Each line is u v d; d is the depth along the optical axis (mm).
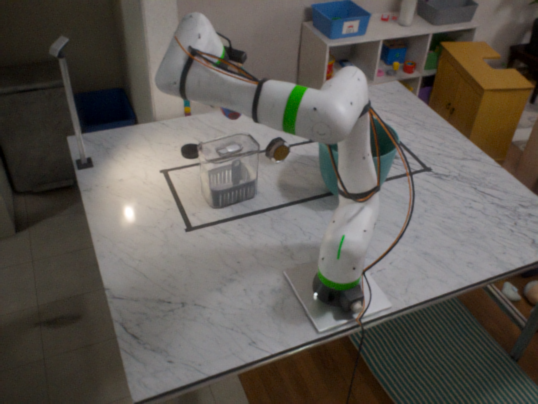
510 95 3259
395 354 2428
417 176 2221
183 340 1538
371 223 1618
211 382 1497
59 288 2601
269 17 3439
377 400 2259
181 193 2037
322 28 3378
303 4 3483
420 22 3662
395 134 2020
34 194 3113
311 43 3485
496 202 2123
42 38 2951
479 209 2082
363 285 1635
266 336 1567
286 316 1627
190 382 1439
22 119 2848
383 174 1970
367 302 1672
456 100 3545
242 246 1843
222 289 1691
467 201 2116
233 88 1368
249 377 2302
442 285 1766
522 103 3316
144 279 1702
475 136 3410
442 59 3690
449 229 1981
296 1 3450
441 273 1808
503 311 2434
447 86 3649
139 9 2164
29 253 2761
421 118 2584
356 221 1578
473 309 2672
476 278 1801
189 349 1517
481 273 1820
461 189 2173
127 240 1828
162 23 2185
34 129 2908
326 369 2357
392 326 2548
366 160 1584
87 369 2280
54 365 2284
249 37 3465
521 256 1897
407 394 2274
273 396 2242
